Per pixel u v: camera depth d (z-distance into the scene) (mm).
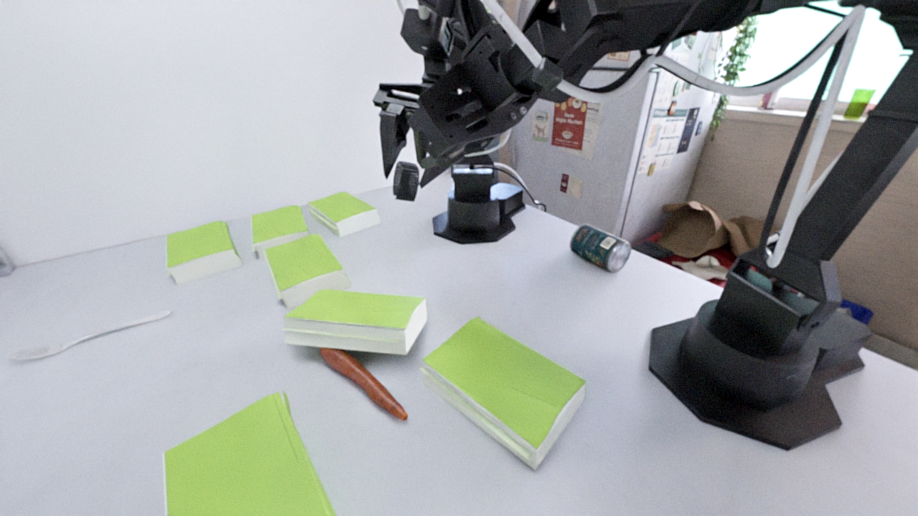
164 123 796
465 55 283
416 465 384
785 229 283
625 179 1616
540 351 527
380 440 409
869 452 391
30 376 495
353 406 448
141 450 401
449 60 441
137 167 799
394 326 476
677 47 1435
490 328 508
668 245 1839
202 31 771
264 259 770
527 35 254
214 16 773
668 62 251
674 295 643
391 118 430
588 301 631
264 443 363
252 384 480
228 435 371
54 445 407
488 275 707
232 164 900
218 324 587
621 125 1552
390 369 500
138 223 840
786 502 349
